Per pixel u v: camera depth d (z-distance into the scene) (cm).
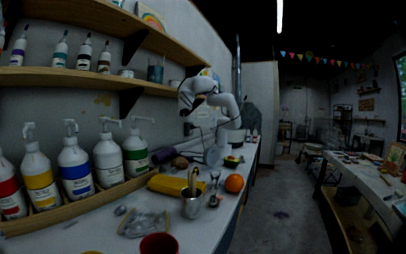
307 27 242.0
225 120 88.7
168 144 97.3
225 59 205.7
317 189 131.7
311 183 178.8
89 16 31.2
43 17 18.1
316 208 114.8
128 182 45.2
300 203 135.8
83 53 31.5
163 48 71.5
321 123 482.6
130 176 51.6
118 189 41.1
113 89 54.1
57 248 12.2
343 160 86.3
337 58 226.2
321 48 316.6
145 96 75.6
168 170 70.1
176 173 66.9
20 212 10.5
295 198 150.0
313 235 76.2
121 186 42.3
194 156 93.6
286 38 342.2
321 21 191.9
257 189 192.3
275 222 114.3
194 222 33.3
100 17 34.1
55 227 17.9
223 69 197.3
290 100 559.7
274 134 262.0
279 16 154.2
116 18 37.7
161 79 65.3
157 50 73.7
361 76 186.8
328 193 112.9
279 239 88.6
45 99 30.1
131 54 56.5
